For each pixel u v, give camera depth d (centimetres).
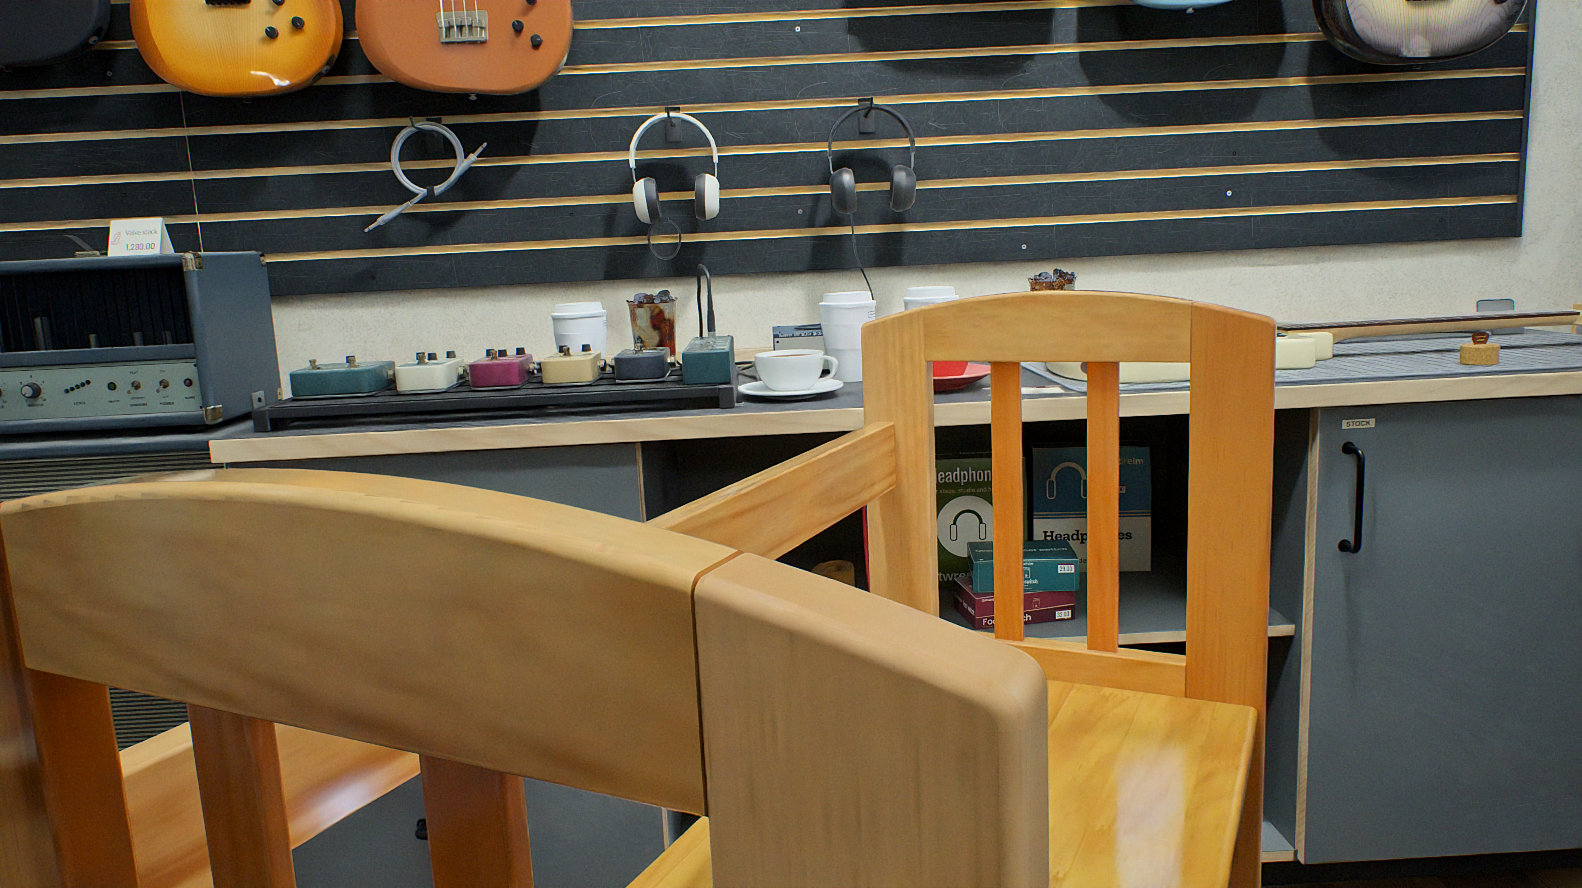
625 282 205.5
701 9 195.8
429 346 206.6
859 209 202.5
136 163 197.7
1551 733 160.9
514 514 18.6
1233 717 71.6
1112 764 66.1
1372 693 159.1
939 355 78.4
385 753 38.1
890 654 15.3
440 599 18.9
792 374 156.3
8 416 169.1
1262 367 69.1
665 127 199.1
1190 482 72.3
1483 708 160.0
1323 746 160.3
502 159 200.7
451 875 20.9
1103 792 62.9
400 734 19.9
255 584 21.0
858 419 148.2
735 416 147.7
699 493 208.9
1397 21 187.5
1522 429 153.0
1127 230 204.5
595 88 197.7
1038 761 15.5
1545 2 201.4
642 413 151.6
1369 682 158.8
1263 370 69.1
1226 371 70.1
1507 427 152.9
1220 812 60.1
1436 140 203.2
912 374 79.6
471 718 19.0
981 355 77.0
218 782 23.6
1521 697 159.8
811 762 16.1
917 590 82.4
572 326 178.6
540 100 197.8
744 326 207.5
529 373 164.5
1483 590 156.9
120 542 22.7
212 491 21.1
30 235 199.4
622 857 160.3
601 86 197.6
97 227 199.4
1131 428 209.0
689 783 17.2
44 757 25.6
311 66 183.9
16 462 166.7
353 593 19.8
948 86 199.2
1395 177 204.2
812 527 68.8
